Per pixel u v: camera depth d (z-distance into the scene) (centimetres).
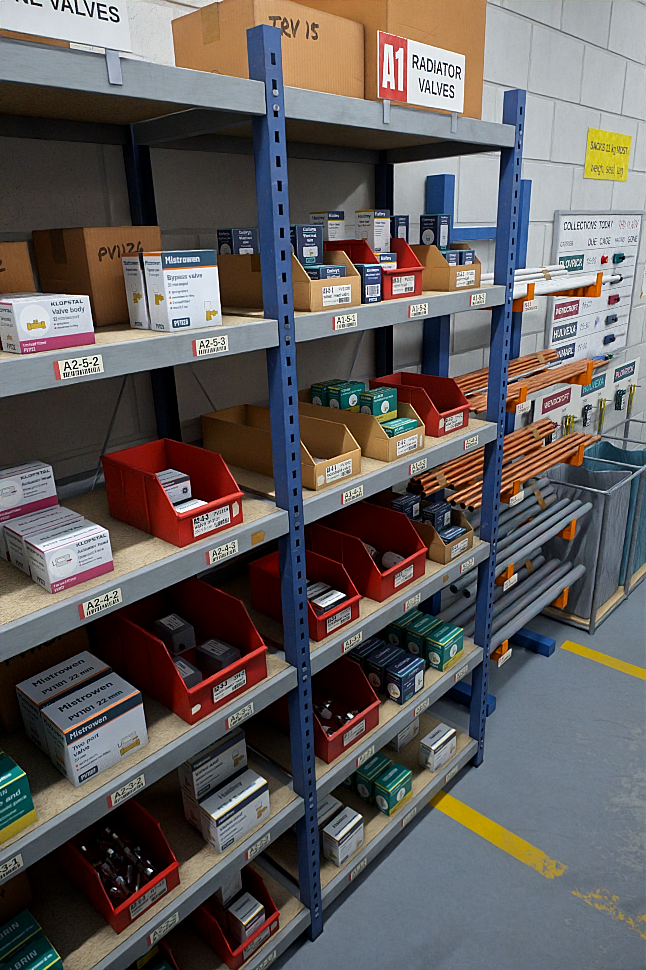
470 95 164.1
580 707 265.7
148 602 162.2
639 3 299.5
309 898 175.4
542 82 254.7
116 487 131.9
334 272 136.0
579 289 244.2
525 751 244.3
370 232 157.5
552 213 282.7
